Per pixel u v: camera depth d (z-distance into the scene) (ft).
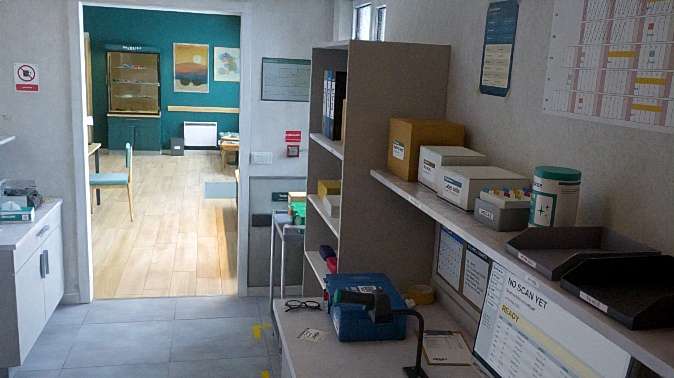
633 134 4.278
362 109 7.338
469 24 6.919
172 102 36.304
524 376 4.612
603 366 3.831
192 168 32.292
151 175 29.845
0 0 12.514
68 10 12.805
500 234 4.698
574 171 4.462
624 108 4.356
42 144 13.289
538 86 5.492
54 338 12.398
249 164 14.423
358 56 7.188
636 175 4.248
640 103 4.196
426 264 7.988
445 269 7.471
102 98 35.366
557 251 4.273
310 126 9.841
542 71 5.427
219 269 16.961
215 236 20.117
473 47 6.815
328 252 9.798
